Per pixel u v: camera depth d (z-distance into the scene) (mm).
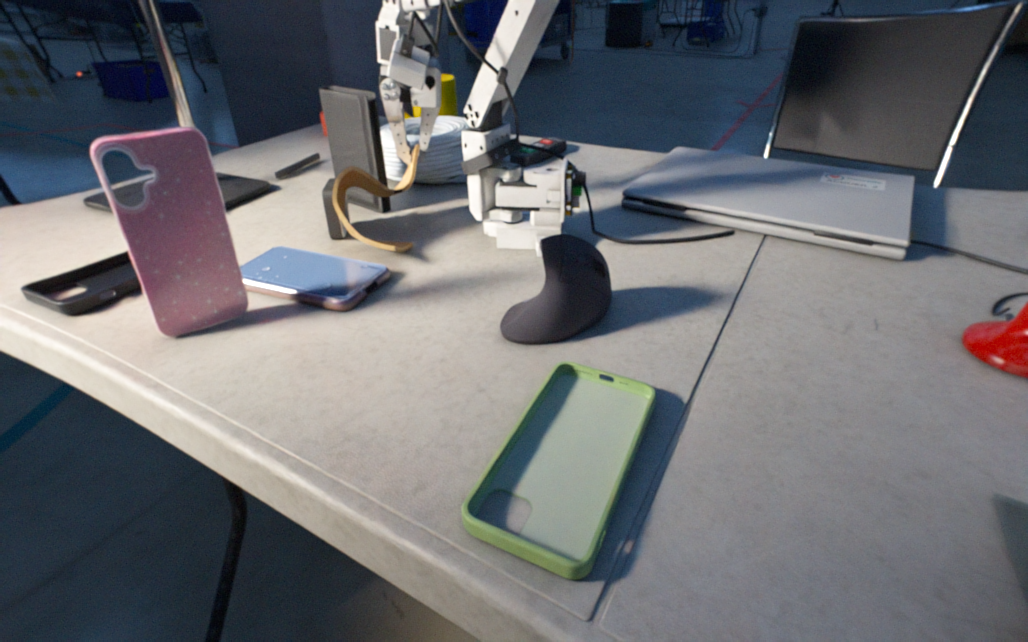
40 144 4143
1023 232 614
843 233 586
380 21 583
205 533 1282
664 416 389
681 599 280
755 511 322
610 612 275
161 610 1136
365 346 473
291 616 1111
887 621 270
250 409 410
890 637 264
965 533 310
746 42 7859
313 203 764
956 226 635
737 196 675
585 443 367
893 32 1270
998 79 4855
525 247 622
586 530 312
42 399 1713
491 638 301
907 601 278
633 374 429
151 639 1092
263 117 1477
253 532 1279
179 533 1285
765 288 533
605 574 292
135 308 540
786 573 290
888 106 1290
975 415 384
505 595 287
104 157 3901
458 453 366
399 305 528
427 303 530
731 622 269
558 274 456
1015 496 331
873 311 494
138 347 483
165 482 1414
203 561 1222
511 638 290
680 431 379
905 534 308
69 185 3394
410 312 517
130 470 1453
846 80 1332
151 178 842
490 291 545
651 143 3819
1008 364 417
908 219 602
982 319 479
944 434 369
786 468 348
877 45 1289
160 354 473
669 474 346
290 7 1278
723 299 519
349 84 1328
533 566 297
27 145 4104
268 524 1295
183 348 480
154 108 5268
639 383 402
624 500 331
